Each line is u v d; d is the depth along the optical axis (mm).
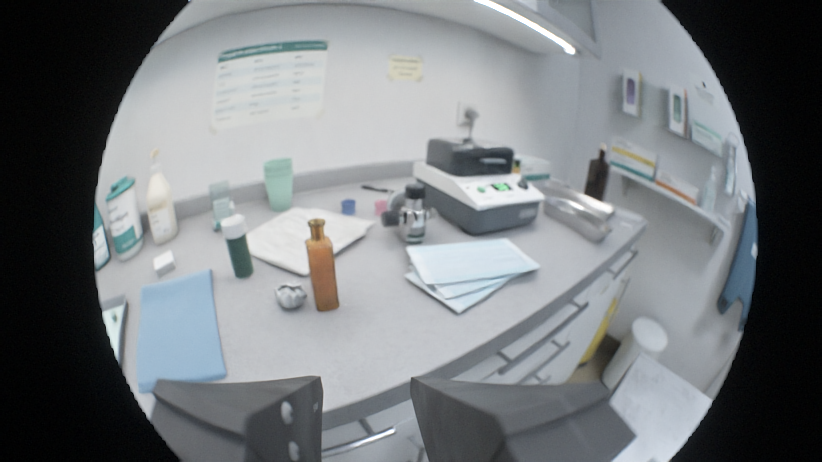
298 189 676
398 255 451
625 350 997
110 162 258
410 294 366
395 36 646
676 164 848
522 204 547
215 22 333
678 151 817
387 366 259
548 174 999
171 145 422
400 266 423
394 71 698
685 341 850
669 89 697
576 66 1132
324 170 702
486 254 434
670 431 105
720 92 399
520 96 997
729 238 597
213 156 517
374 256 443
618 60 928
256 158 594
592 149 1259
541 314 360
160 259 319
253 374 216
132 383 104
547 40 697
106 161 238
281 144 619
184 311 255
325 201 642
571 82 1153
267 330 275
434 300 358
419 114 803
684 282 887
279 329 281
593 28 620
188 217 510
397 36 649
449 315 334
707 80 459
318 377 106
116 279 239
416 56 710
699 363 717
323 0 459
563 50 759
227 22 359
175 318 238
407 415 332
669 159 878
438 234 527
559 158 1313
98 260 213
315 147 676
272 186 537
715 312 673
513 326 320
